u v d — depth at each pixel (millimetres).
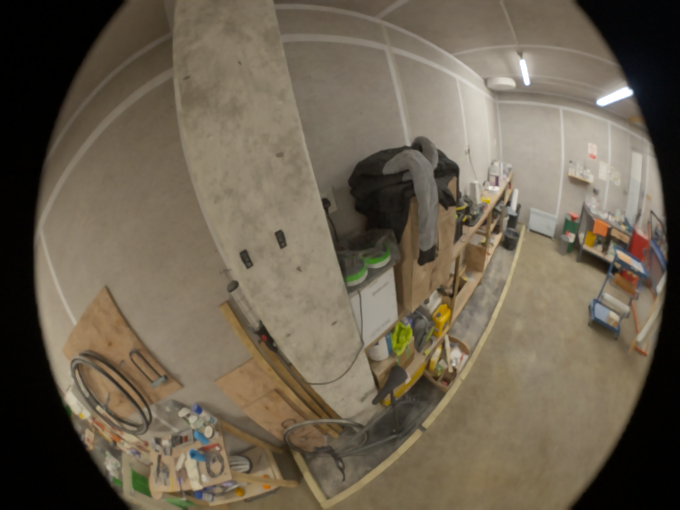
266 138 370
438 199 678
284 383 880
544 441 415
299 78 618
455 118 1395
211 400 715
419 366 1234
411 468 861
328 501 687
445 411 1180
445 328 1633
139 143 299
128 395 261
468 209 1387
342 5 512
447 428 1045
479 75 1608
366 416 1142
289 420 964
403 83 940
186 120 241
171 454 363
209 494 406
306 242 512
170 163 425
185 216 521
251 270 438
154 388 452
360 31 661
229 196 360
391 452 1015
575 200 1555
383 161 714
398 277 924
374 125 915
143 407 371
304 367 629
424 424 1111
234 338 759
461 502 440
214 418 689
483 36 649
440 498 549
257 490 618
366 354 872
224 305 673
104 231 253
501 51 767
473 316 1856
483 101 1816
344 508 651
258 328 539
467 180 1803
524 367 1100
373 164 720
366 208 844
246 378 809
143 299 435
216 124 289
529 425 644
